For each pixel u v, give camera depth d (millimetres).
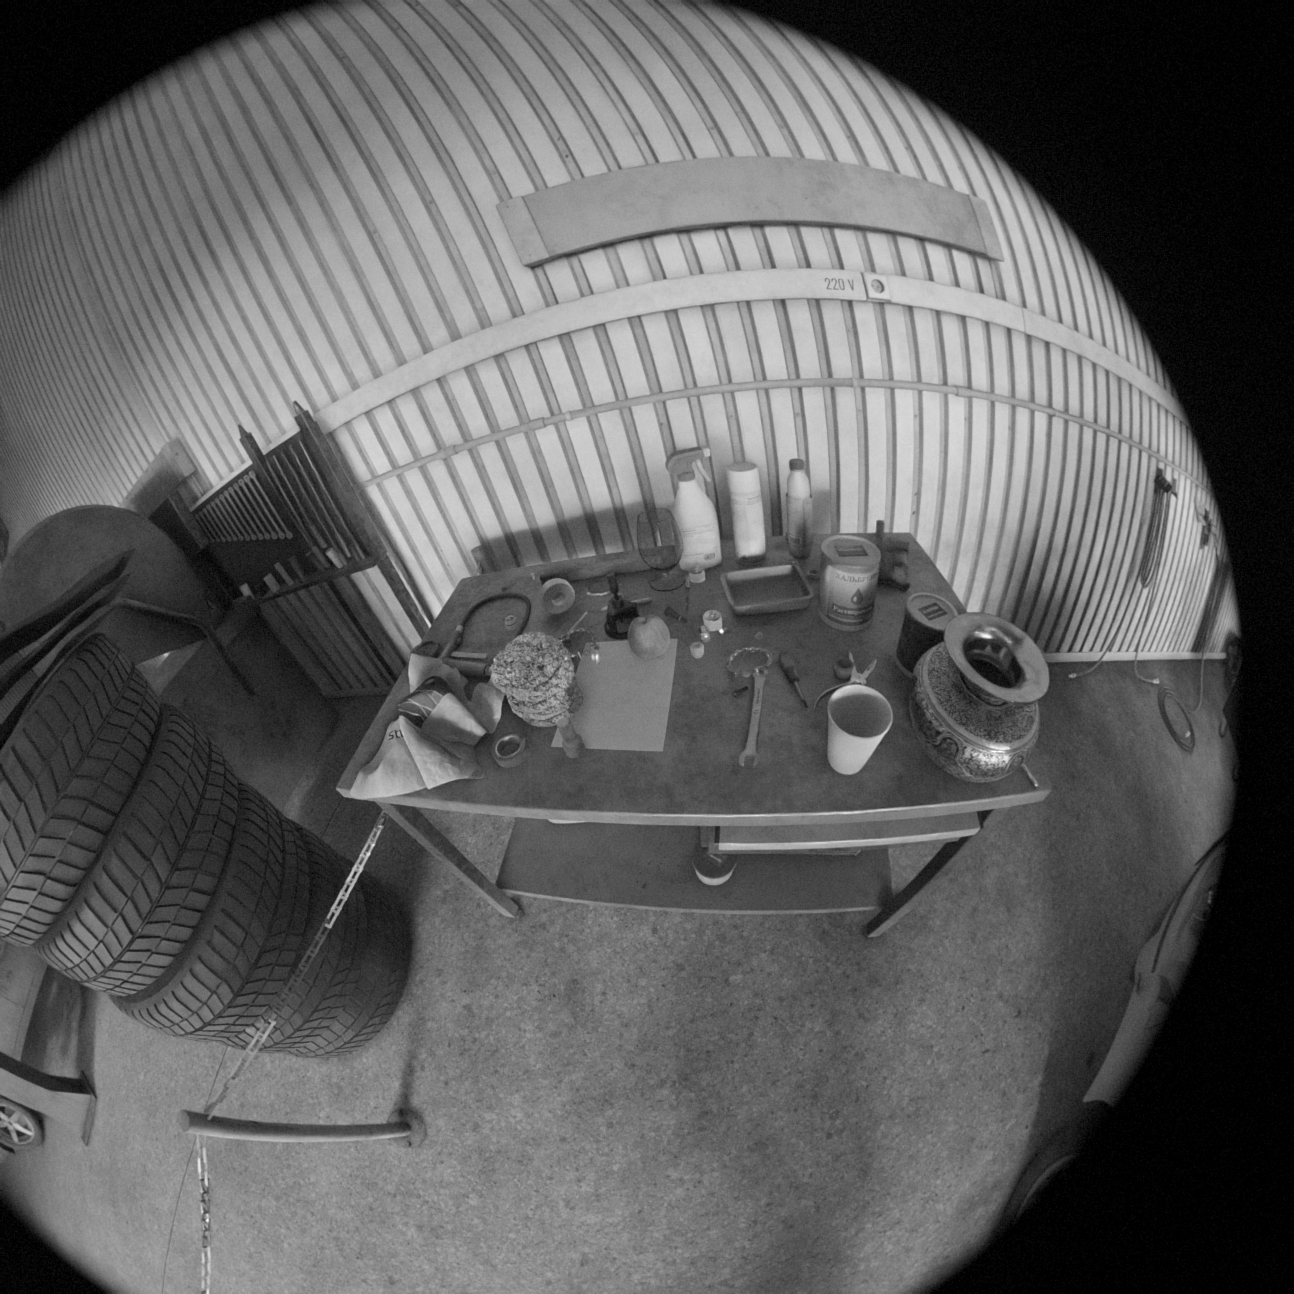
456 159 553
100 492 1772
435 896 1455
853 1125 501
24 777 392
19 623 439
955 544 946
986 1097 303
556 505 1388
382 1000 1101
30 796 397
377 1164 779
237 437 1397
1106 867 406
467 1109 890
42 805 416
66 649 559
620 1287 348
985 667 375
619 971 1080
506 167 568
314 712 2236
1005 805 324
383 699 2419
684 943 1071
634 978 1051
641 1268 390
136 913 543
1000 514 779
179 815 677
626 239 675
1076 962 337
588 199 583
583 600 912
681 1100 757
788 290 632
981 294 316
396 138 489
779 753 516
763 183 407
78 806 481
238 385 1226
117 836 554
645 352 941
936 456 786
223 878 757
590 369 1010
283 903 847
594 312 846
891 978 733
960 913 727
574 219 636
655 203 551
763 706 575
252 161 465
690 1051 848
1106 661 731
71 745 489
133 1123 831
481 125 450
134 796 615
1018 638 285
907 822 440
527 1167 721
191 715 1582
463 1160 767
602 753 625
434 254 811
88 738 527
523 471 1309
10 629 422
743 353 842
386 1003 1123
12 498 2008
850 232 437
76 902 465
